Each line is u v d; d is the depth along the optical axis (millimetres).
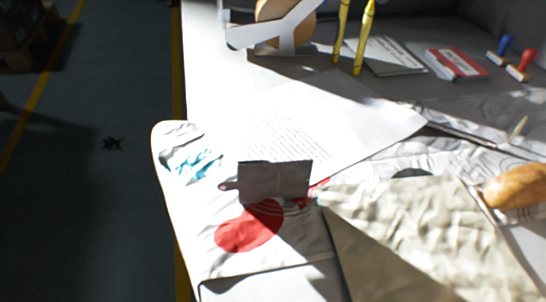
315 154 472
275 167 369
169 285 1145
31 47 2282
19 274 1149
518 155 489
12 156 1545
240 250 362
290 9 614
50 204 1363
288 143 486
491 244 375
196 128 501
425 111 557
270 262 354
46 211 1338
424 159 474
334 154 473
